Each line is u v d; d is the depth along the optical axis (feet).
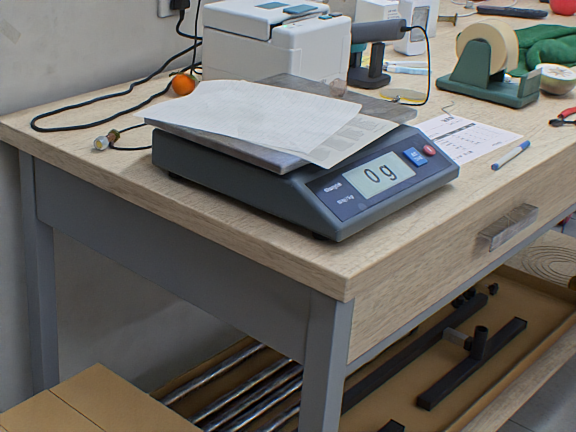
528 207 4.579
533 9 7.368
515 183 4.183
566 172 4.987
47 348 5.360
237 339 7.369
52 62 5.090
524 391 6.264
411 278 3.906
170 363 6.791
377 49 5.366
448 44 6.479
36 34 4.949
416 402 6.077
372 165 3.773
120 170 4.173
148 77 5.483
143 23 5.514
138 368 6.523
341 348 3.607
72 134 4.612
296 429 5.709
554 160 4.479
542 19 7.309
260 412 5.888
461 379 6.287
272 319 3.777
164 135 4.012
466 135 4.685
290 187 3.523
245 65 5.025
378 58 5.402
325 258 3.394
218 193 3.945
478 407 5.949
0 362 5.501
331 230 3.425
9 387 5.623
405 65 5.875
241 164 3.699
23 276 5.425
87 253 5.770
